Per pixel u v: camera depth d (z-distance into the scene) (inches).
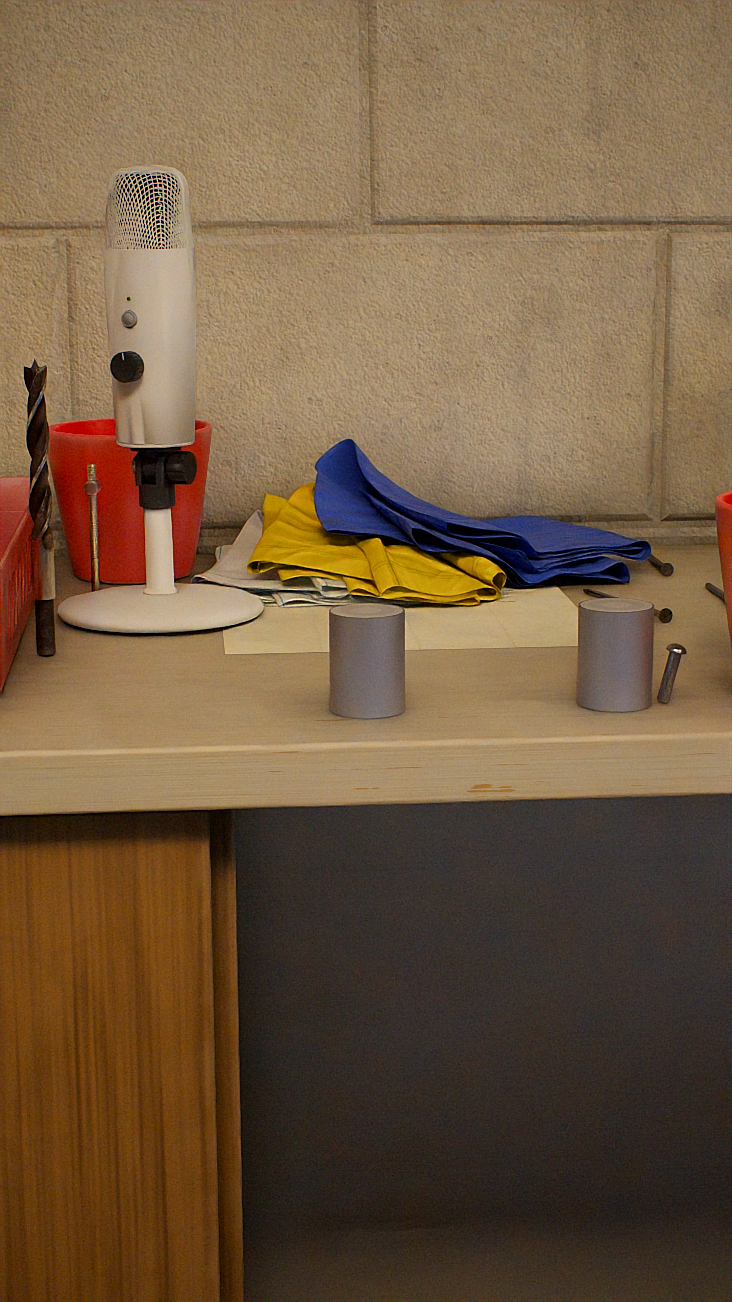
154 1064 38.72
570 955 59.53
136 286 45.55
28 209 54.54
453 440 56.78
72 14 53.60
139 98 54.19
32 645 45.09
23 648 44.80
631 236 56.07
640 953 59.71
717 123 55.57
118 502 51.14
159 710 39.32
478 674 42.14
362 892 58.59
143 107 54.24
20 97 53.92
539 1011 59.82
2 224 54.59
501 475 57.11
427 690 40.80
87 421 54.18
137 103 54.21
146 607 46.72
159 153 54.53
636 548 53.37
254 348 55.79
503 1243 61.27
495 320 56.19
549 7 54.57
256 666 42.96
